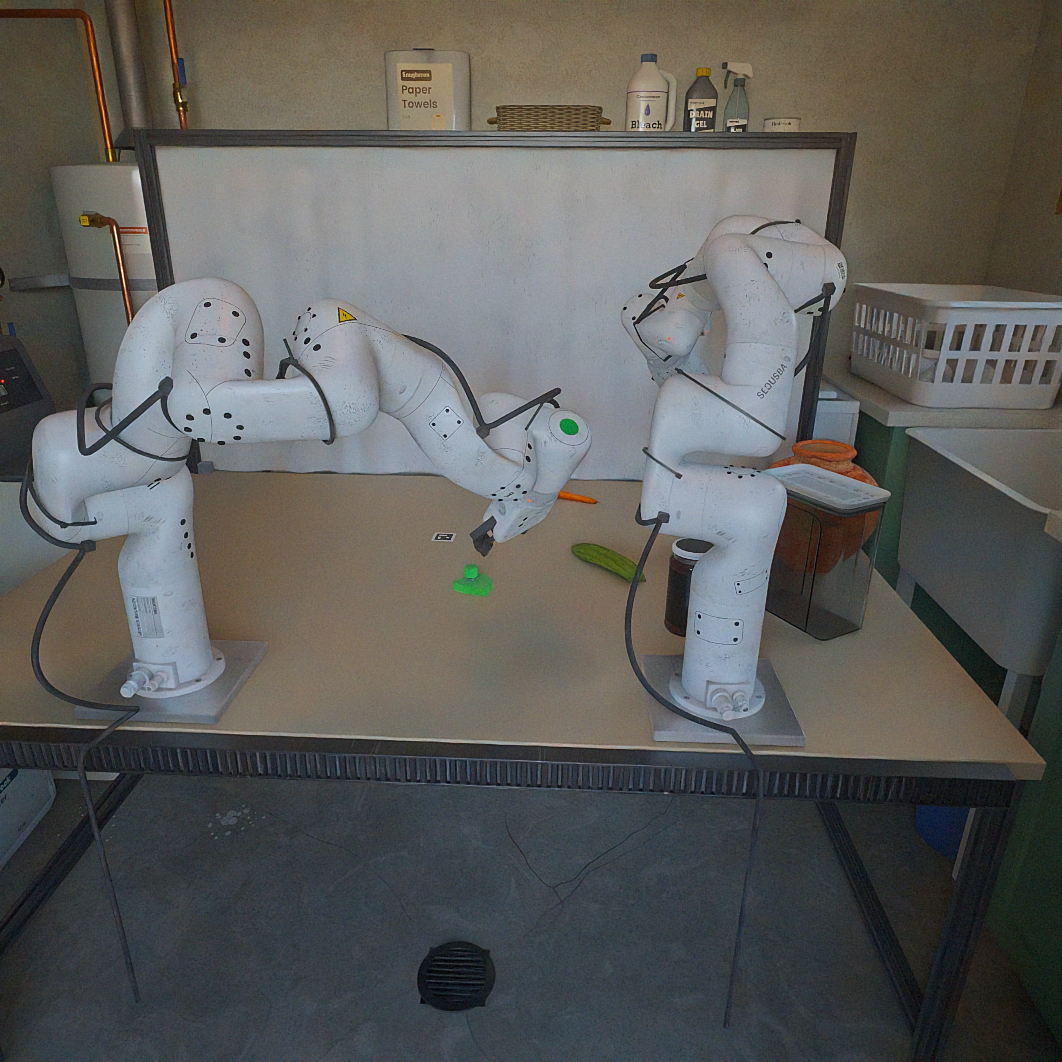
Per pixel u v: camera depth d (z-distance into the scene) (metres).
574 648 1.184
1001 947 1.415
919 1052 1.158
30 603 1.306
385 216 1.764
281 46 2.457
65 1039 1.357
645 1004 1.427
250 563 1.465
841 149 1.632
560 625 1.251
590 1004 1.426
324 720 1.009
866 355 2.410
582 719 1.015
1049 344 1.860
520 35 2.419
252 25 2.440
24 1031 1.370
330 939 1.550
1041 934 1.303
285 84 2.496
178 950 1.524
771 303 0.889
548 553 1.521
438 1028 1.381
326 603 1.315
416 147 1.717
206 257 1.824
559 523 1.673
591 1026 1.387
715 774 0.940
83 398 0.817
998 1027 1.392
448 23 2.415
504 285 1.810
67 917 1.593
